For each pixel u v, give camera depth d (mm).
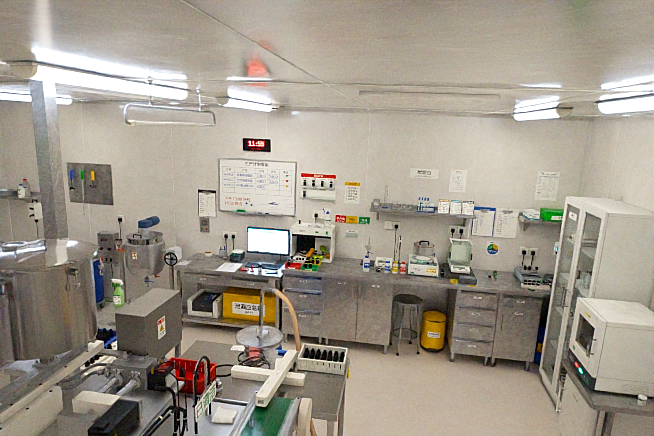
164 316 2326
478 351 4467
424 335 4798
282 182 5083
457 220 4857
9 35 1076
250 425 2121
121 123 5271
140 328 2157
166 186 5342
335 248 5152
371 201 4971
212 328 5107
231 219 5292
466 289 4337
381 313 4555
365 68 1414
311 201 5084
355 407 3772
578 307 3197
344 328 4657
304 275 4608
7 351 1663
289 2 686
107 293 5790
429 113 4666
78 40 1107
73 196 5562
